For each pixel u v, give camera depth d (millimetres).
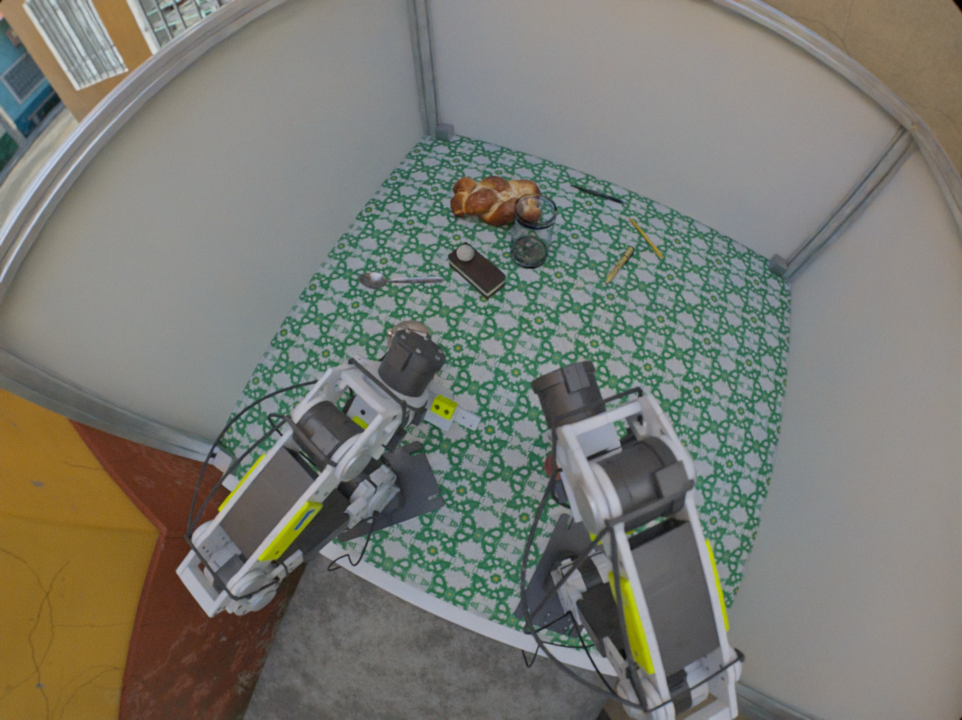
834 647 284
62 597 307
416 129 968
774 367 767
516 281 841
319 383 371
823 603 360
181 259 485
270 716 1084
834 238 647
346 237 892
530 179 950
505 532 667
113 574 443
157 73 266
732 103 576
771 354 778
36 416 498
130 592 488
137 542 510
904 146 342
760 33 403
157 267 445
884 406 399
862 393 468
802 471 578
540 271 850
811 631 349
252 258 644
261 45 405
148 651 511
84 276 322
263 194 596
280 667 1186
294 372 775
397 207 921
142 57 995
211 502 899
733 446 708
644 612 222
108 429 397
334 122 668
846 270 591
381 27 611
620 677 309
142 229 391
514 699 1165
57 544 314
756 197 742
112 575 440
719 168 737
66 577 325
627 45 582
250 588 317
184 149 396
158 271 449
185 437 575
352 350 790
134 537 501
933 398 285
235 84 412
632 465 250
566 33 615
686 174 805
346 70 609
